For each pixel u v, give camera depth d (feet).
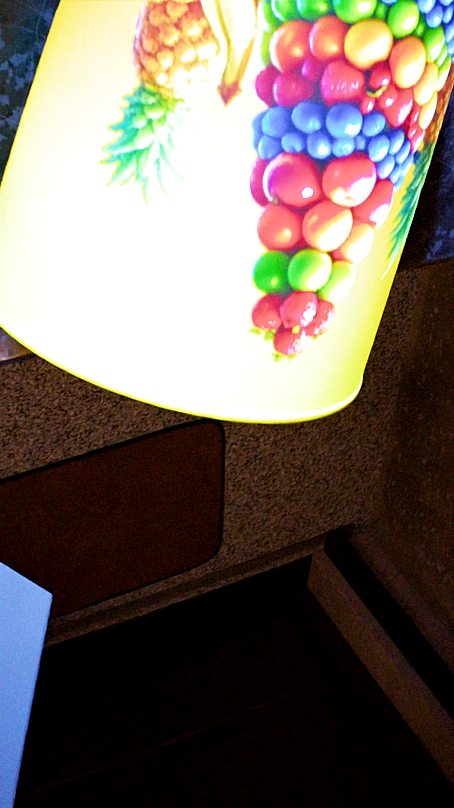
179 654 6.479
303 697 6.241
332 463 6.005
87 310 0.461
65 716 5.988
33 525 4.996
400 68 0.429
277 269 0.451
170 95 0.418
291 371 0.485
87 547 5.313
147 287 0.449
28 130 0.482
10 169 0.503
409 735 5.708
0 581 0.346
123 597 5.789
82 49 0.440
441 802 5.298
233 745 5.904
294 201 0.438
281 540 6.244
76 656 5.914
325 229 0.452
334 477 6.108
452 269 5.069
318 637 6.379
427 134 0.475
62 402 4.617
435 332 5.367
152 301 0.451
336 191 0.444
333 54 0.410
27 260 0.477
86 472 4.957
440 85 0.461
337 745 5.927
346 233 0.460
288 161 0.428
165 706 6.119
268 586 6.492
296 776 5.728
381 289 0.514
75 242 0.455
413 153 0.469
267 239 0.443
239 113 0.416
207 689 6.258
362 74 0.420
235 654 6.521
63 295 0.465
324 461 5.950
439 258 0.881
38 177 0.468
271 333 0.467
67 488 4.955
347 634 6.310
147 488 5.261
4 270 0.493
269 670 6.421
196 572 5.998
